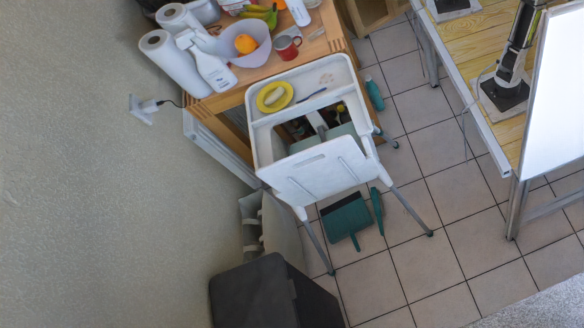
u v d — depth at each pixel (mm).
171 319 1008
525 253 1897
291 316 1155
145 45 1161
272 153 1313
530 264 1873
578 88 873
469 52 1458
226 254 1427
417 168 2094
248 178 1802
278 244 1604
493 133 1302
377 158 1449
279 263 1227
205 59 1266
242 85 1410
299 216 1462
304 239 1922
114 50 1195
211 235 1371
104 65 1125
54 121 897
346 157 1242
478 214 1983
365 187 2047
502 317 952
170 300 1033
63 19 1053
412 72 2379
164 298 1013
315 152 1129
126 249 949
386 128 2204
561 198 1777
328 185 1370
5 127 796
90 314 798
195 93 1354
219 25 1554
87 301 803
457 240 1925
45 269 753
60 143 888
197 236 1279
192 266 1189
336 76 1455
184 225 1228
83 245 842
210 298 1177
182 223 1221
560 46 708
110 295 857
